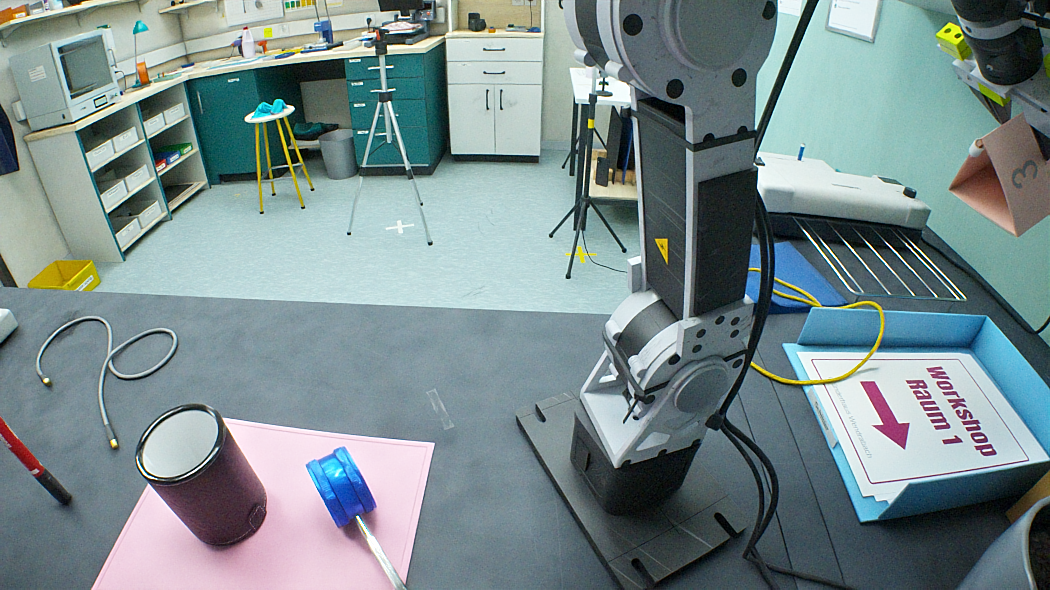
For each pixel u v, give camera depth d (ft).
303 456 1.409
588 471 1.303
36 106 6.010
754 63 0.638
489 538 1.229
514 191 10.172
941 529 1.133
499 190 10.207
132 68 8.761
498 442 1.496
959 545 1.077
